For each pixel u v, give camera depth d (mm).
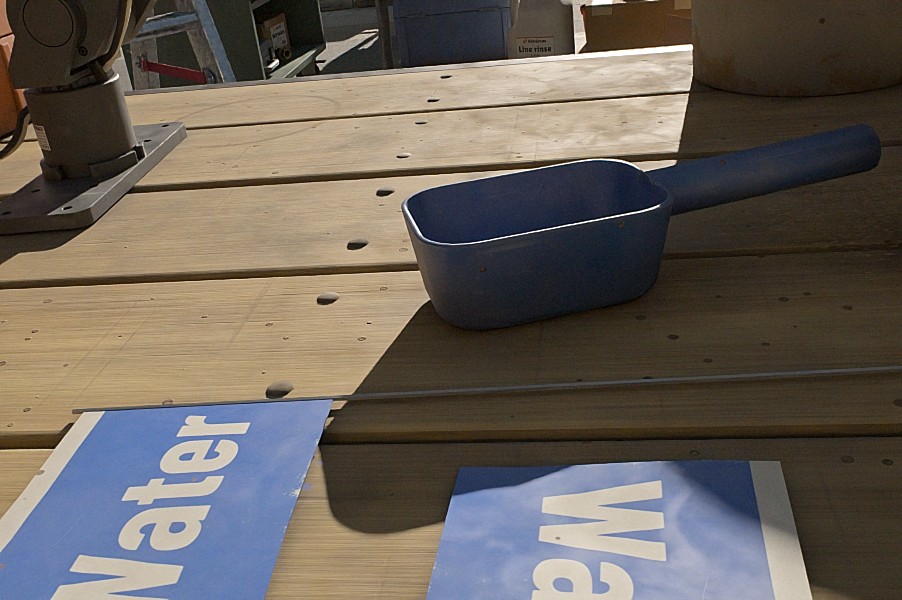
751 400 322
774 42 632
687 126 611
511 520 274
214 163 653
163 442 332
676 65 765
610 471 288
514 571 254
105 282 489
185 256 503
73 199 578
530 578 251
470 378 356
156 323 430
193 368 387
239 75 2918
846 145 408
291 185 593
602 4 2188
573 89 731
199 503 297
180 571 270
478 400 341
